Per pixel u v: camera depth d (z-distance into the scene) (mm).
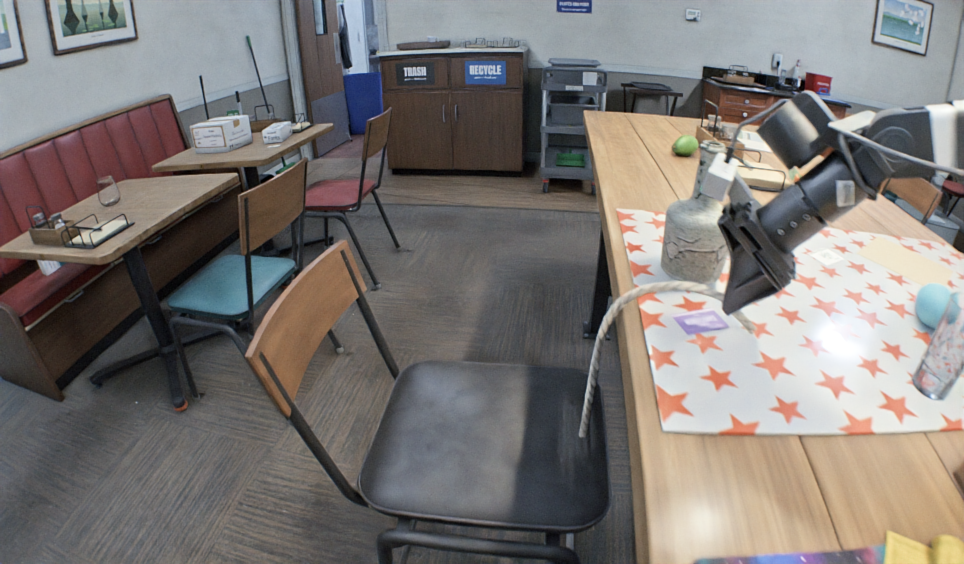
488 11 3685
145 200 1561
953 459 315
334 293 768
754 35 3372
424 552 1178
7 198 1593
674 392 433
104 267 1847
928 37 2910
